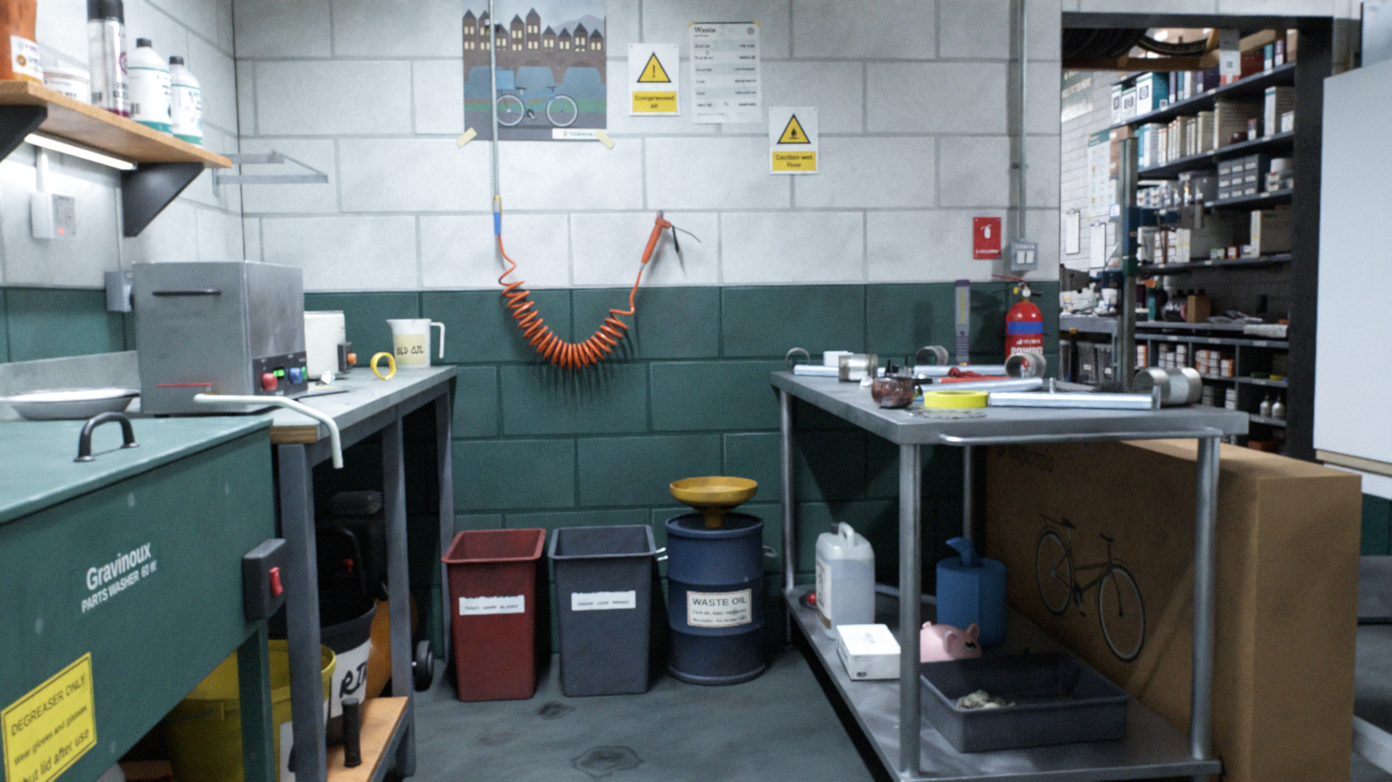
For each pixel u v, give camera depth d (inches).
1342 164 78.73
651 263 124.28
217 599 52.34
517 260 122.92
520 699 112.54
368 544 103.43
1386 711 104.73
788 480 124.95
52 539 36.82
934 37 125.17
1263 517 74.65
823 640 106.78
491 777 93.92
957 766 77.34
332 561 103.21
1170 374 77.89
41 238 75.53
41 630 35.93
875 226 126.30
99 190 85.51
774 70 123.76
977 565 106.39
